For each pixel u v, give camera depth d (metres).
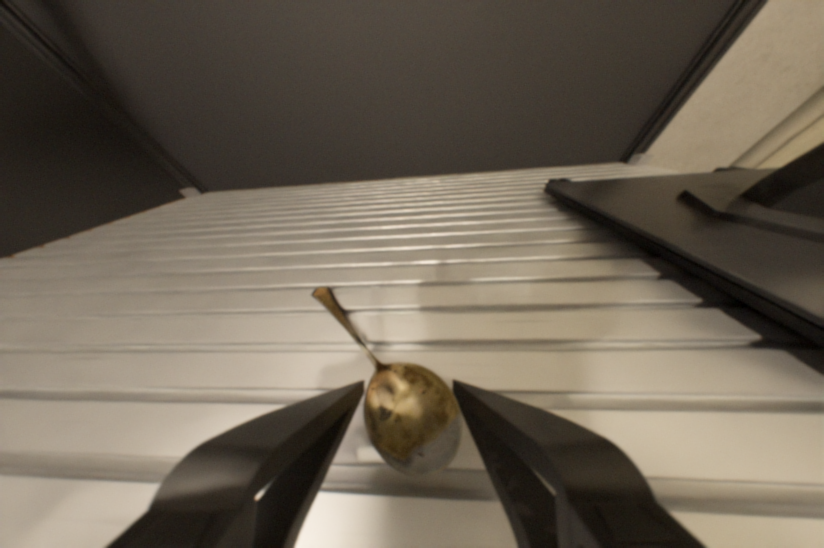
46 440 0.113
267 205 0.458
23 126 0.351
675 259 0.188
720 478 0.083
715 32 0.345
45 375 0.146
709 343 0.138
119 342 0.166
